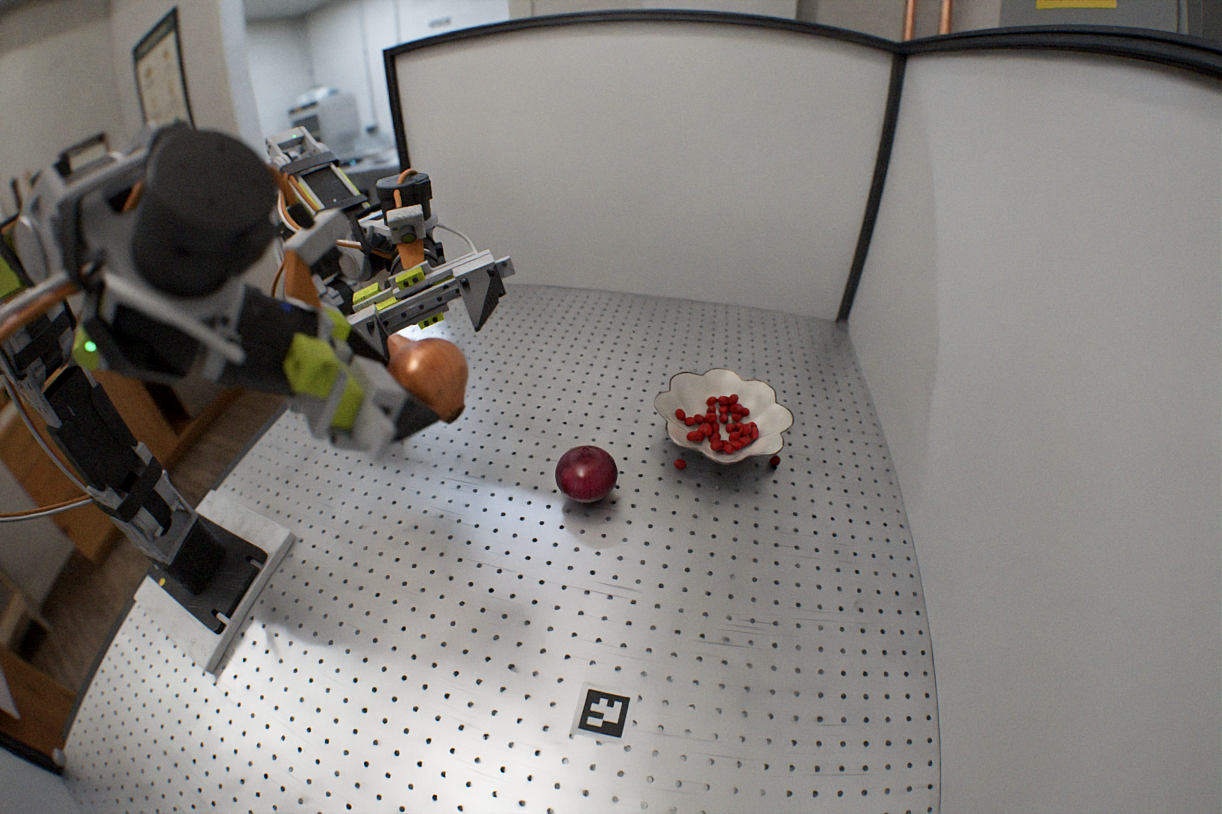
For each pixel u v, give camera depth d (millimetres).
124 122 1085
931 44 372
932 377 478
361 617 403
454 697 348
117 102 982
